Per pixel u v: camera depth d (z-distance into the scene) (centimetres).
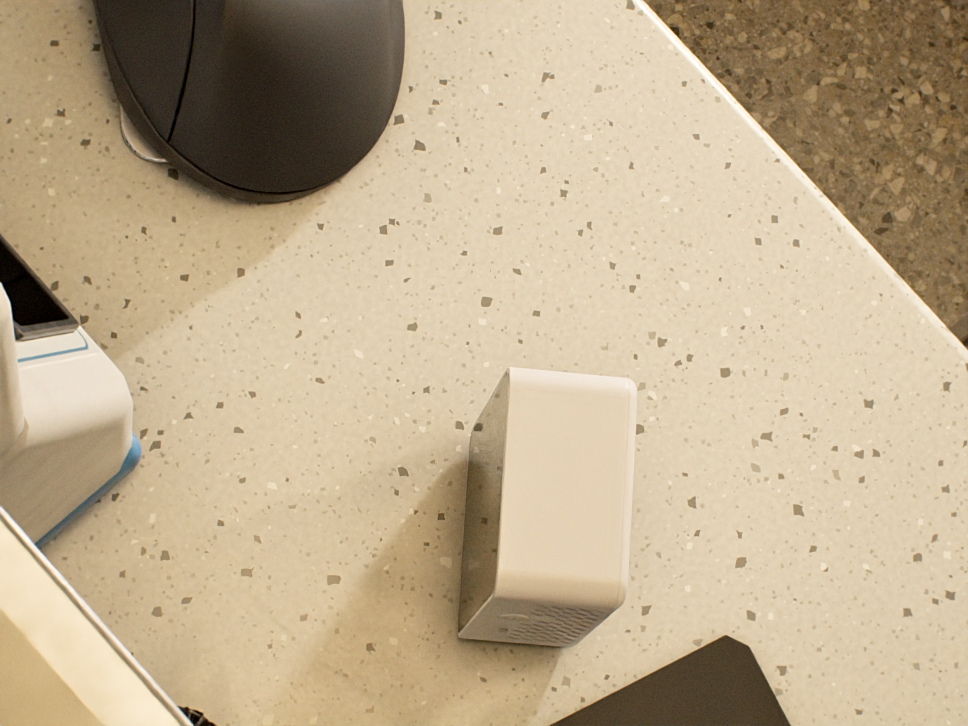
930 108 182.5
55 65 82.5
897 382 83.9
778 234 84.5
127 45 79.7
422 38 84.4
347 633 79.6
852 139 181.2
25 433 64.5
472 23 84.8
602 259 83.5
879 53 183.0
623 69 85.1
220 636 79.1
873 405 83.6
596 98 84.8
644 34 85.5
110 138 82.2
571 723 79.5
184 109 79.3
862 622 81.9
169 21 79.0
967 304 179.5
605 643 80.6
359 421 81.2
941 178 181.4
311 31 79.3
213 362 81.0
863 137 181.3
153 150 82.0
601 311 83.1
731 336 83.5
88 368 69.7
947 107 182.7
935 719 81.5
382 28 82.2
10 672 19.7
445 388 81.8
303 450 80.7
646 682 80.1
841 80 182.1
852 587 82.1
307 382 81.3
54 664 19.7
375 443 81.1
